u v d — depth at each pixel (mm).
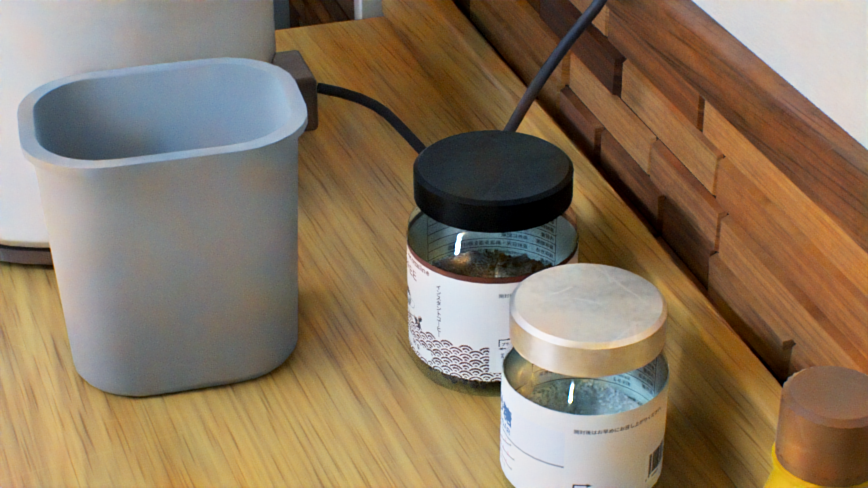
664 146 761
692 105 716
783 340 668
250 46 817
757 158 665
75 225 675
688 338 689
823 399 467
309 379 737
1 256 815
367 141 935
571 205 800
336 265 820
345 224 855
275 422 710
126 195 667
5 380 738
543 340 613
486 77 896
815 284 636
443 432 703
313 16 1436
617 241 749
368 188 888
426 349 723
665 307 630
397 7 1049
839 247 612
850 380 475
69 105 725
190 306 703
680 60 705
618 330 615
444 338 712
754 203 674
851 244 604
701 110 711
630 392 684
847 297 614
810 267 637
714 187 712
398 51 1041
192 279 696
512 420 643
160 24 763
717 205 714
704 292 742
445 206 683
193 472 681
